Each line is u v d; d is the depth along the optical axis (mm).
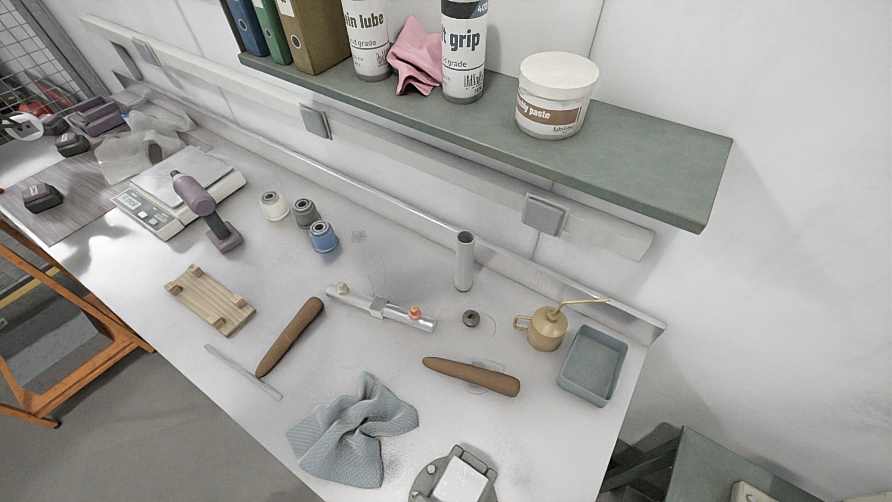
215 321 908
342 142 1082
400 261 1063
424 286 1009
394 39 741
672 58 510
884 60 406
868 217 508
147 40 1275
